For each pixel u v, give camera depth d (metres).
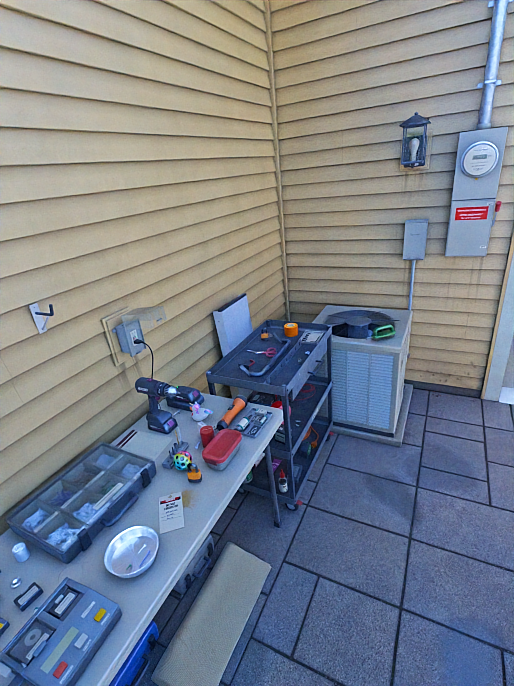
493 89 1.958
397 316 2.523
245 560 1.762
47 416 1.298
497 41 1.871
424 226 2.361
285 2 2.264
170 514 1.175
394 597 1.572
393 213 2.501
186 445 1.448
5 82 1.063
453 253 2.338
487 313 2.508
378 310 2.658
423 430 2.503
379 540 1.814
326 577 1.679
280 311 3.086
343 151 2.476
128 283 1.565
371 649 1.413
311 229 2.803
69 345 1.344
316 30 2.258
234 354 2.026
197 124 1.859
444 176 2.286
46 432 1.309
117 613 0.894
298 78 2.407
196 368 2.086
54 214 1.243
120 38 1.388
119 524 1.162
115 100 1.400
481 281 2.432
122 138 1.465
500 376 2.621
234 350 2.021
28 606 0.958
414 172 2.338
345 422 2.508
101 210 1.405
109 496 1.176
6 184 1.102
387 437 2.401
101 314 1.466
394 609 1.530
